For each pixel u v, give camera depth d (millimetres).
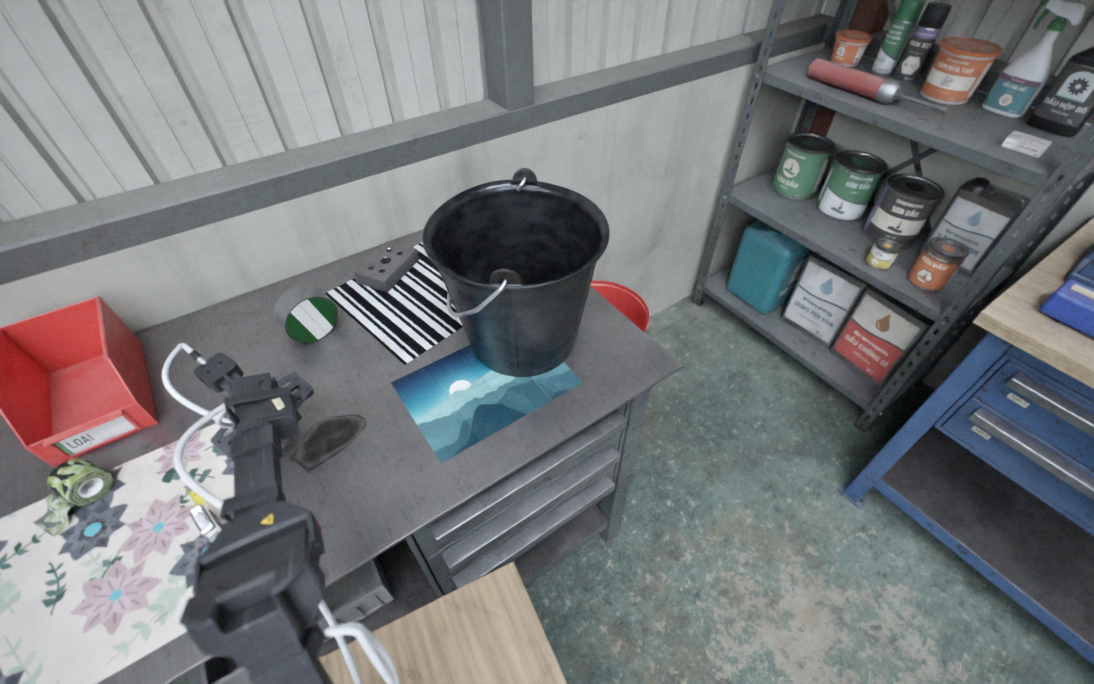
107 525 751
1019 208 1457
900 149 1768
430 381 949
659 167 1711
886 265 1616
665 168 1733
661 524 1639
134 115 909
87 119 876
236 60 947
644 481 1744
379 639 731
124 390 918
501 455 844
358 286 1132
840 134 1912
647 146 1613
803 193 1900
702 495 1710
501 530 976
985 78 1505
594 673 1352
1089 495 1091
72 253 896
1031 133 1326
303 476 811
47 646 643
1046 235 1508
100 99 872
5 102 814
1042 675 1363
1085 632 1281
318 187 1080
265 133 1047
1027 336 1054
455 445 855
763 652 1391
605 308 1093
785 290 2101
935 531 1488
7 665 627
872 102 1458
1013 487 1555
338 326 1046
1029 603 1346
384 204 1195
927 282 1545
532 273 1048
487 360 945
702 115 1680
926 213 1613
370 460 833
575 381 954
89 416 879
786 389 2028
